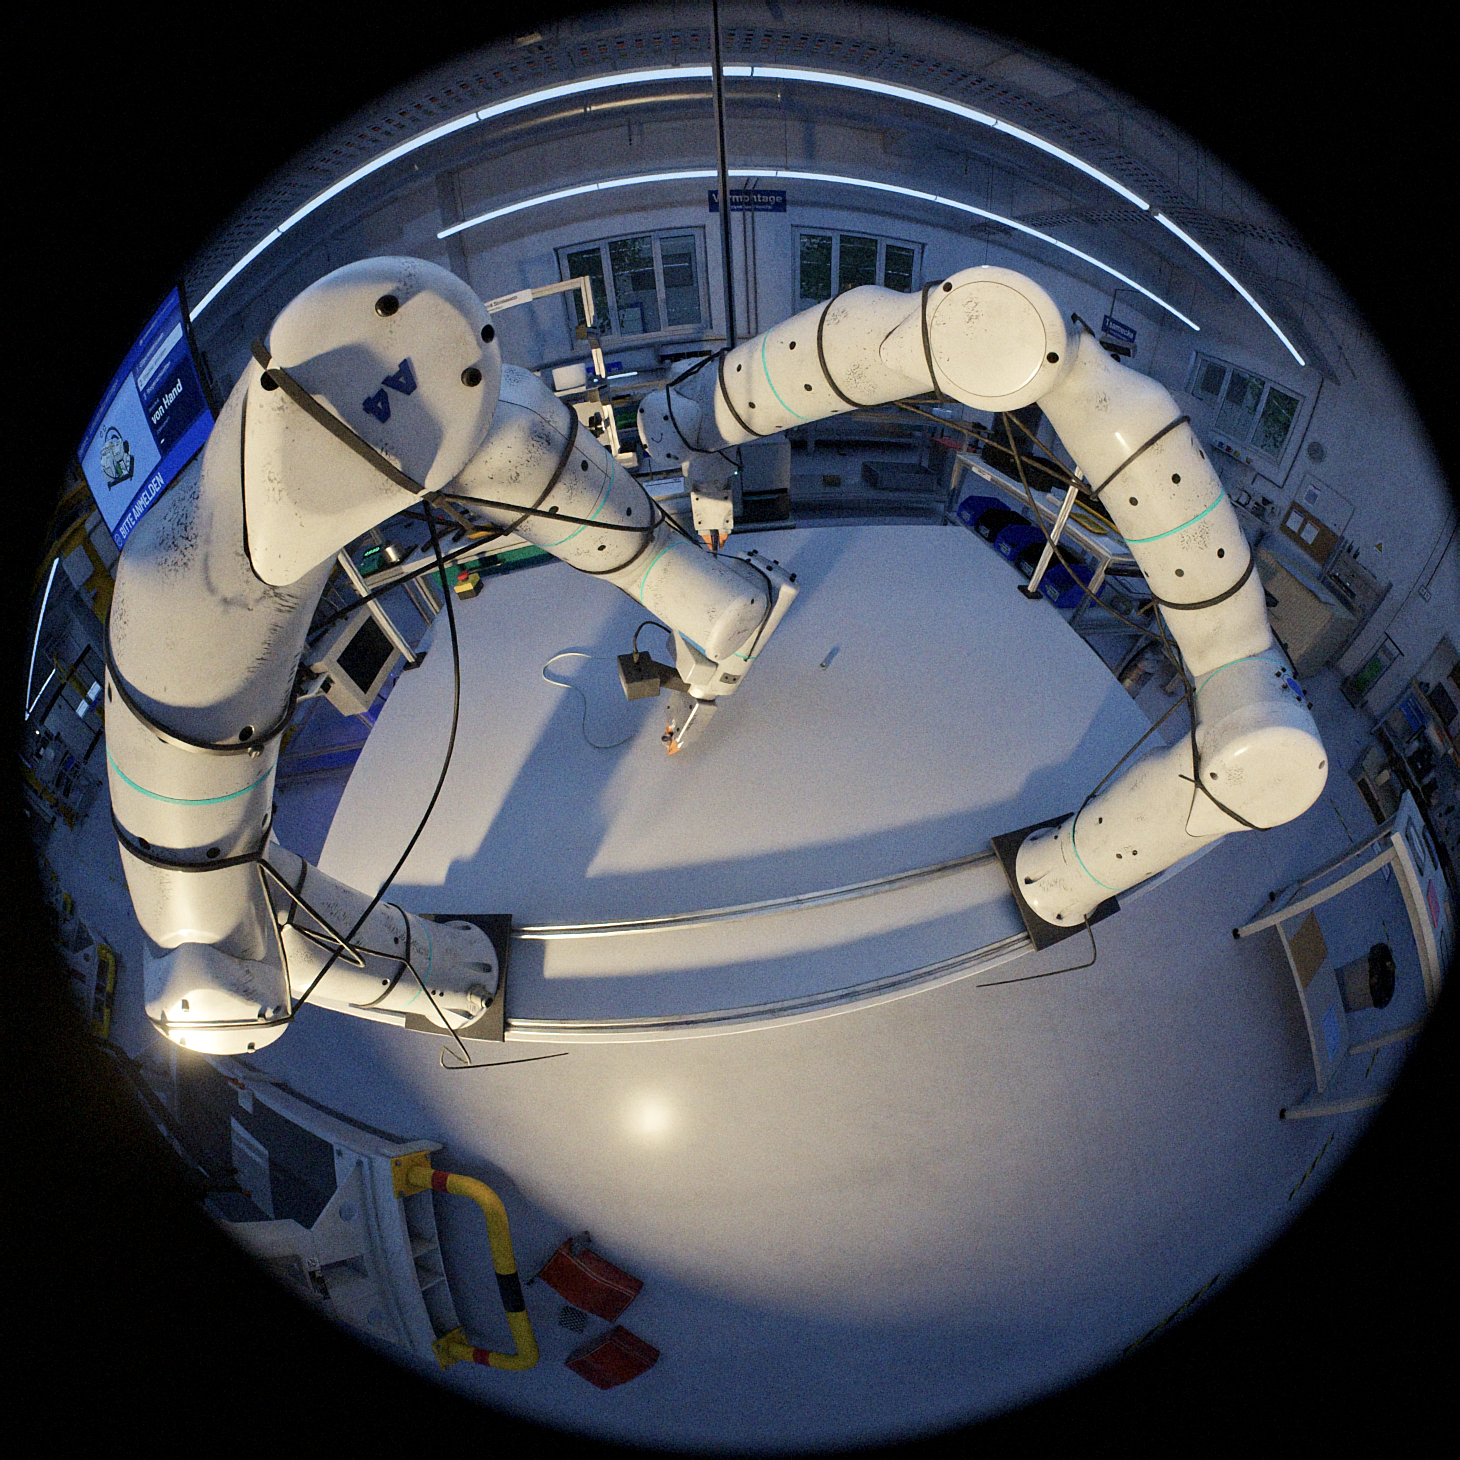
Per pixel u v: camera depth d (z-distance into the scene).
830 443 4.938
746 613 0.419
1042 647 0.853
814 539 1.194
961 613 0.935
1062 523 0.817
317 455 0.068
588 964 0.468
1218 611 0.194
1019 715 0.719
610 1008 0.432
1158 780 0.278
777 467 1.228
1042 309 0.124
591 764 0.678
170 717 0.056
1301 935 0.648
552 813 0.617
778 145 1.693
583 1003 0.434
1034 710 0.726
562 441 0.211
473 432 0.113
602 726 0.733
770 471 1.237
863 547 1.158
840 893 0.513
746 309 3.408
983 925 0.481
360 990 0.237
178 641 0.053
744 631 0.451
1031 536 1.611
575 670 0.837
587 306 1.001
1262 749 0.161
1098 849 0.358
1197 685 0.255
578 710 0.761
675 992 0.449
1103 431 0.186
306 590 0.101
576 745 0.706
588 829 0.599
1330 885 0.491
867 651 0.844
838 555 1.123
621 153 1.579
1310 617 1.399
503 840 0.584
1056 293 2.927
